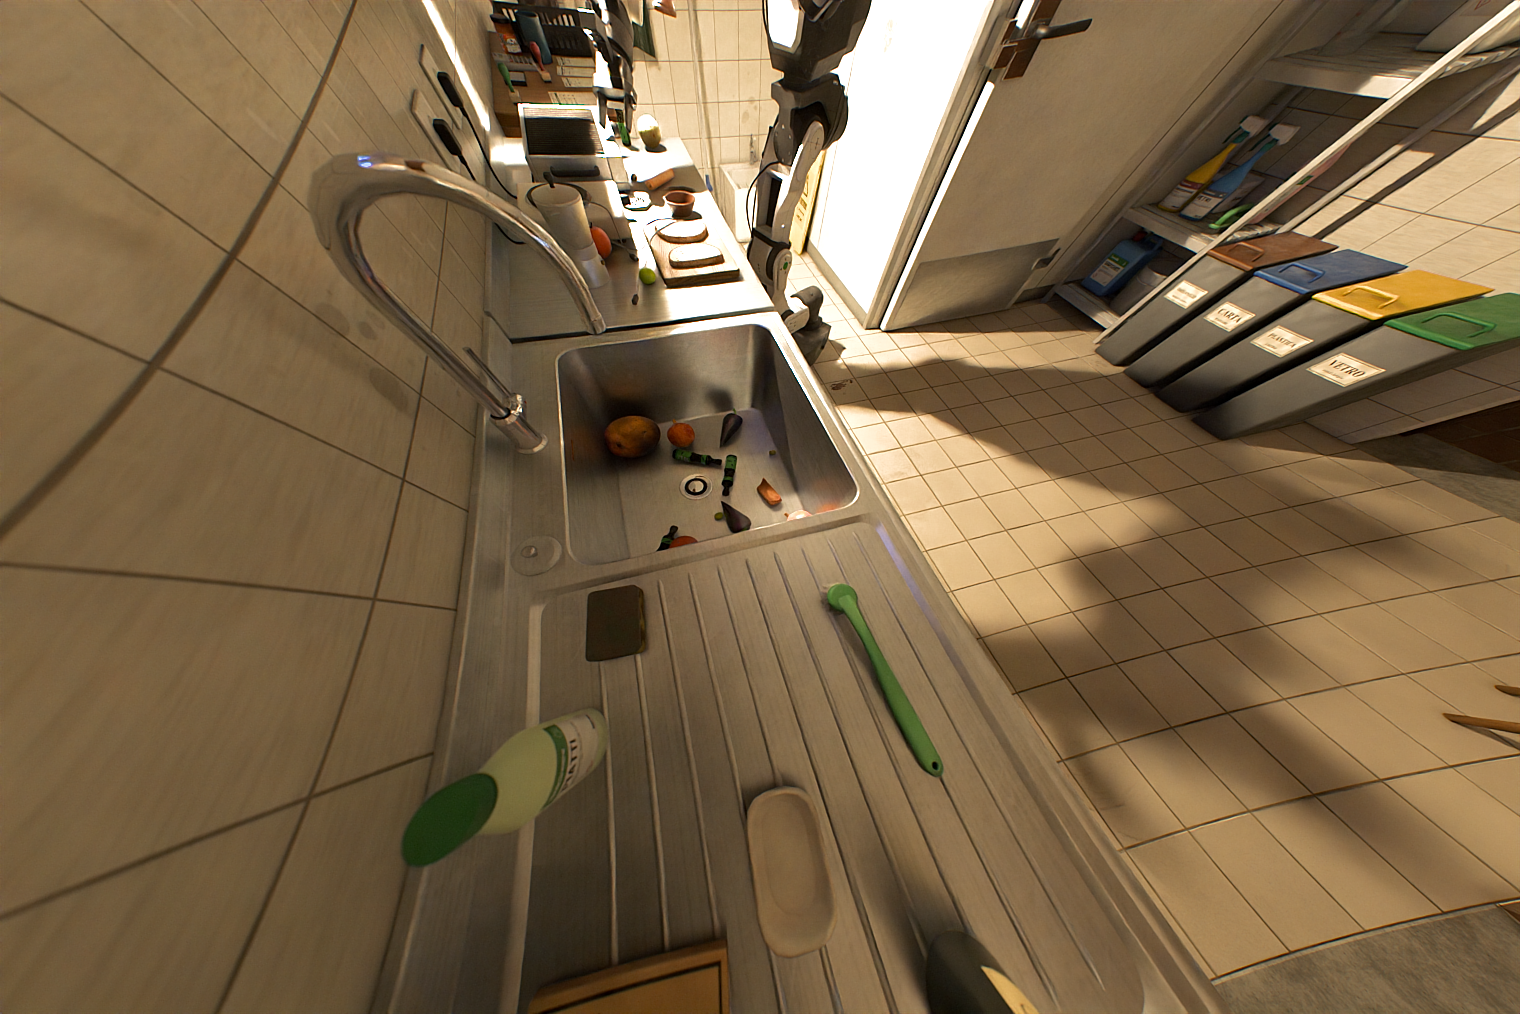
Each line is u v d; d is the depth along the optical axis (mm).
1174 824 1072
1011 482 1662
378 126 569
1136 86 1513
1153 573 1448
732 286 860
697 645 444
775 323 790
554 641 442
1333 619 1385
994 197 1686
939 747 398
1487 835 1123
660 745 391
